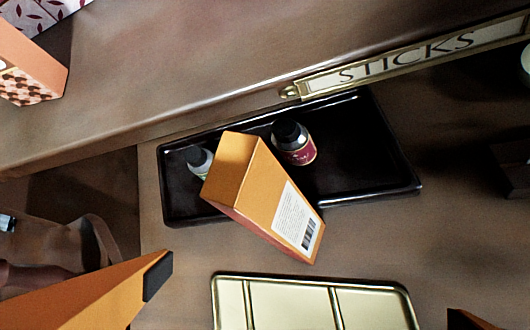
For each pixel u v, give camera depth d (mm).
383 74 124
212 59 156
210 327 375
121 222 446
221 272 390
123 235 441
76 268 521
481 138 304
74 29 244
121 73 192
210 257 404
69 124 203
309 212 294
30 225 628
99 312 83
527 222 269
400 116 346
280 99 142
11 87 219
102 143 187
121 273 104
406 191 304
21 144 227
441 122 325
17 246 628
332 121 375
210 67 154
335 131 370
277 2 146
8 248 641
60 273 420
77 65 223
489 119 305
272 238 247
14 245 634
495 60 319
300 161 364
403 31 112
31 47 202
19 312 73
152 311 421
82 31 236
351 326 304
